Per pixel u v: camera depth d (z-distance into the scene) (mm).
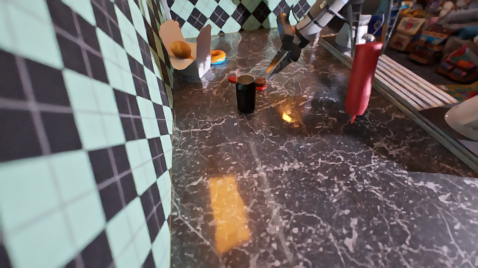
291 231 390
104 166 225
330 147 531
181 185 466
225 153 527
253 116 624
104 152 230
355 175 472
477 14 2100
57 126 171
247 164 501
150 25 588
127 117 309
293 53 552
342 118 607
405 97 607
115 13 346
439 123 519
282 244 375
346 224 397
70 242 160
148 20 576
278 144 543
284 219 407
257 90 720
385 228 390
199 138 566
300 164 497
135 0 485
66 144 176
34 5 173
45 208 145
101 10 296
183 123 611
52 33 187
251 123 603
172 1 924
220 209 424
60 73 187
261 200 436
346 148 528
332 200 431
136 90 370
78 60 217
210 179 475
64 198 163
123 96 310
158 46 638
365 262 352
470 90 1883
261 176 477
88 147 205
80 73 216
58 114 174
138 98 372
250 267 352
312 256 361
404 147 525
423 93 619
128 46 375
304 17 515
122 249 227
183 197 445
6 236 117
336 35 929
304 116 618
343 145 535
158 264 312
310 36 534
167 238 373
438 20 2206
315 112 630
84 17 247
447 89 1902
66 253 154
